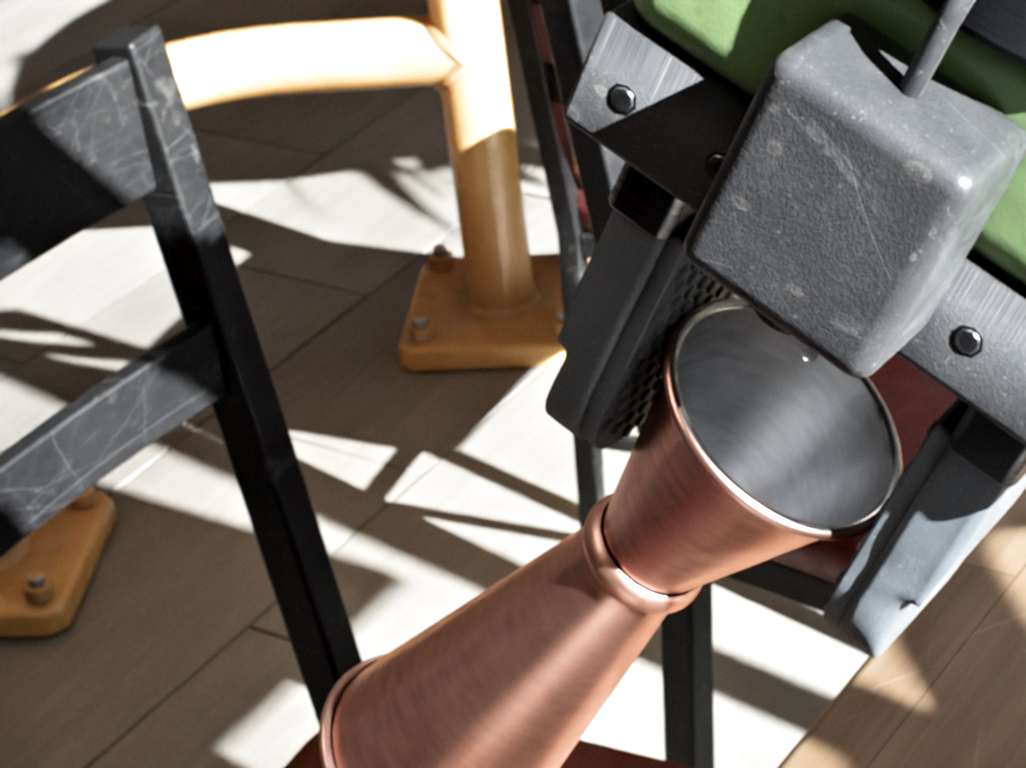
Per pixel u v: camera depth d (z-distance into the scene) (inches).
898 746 25.05
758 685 92.38
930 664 26.11
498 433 109.83
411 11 153.42
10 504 38.93
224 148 139.39
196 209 41.07
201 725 94.44
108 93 39.48
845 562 48.96
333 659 44.90
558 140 87.26
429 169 133.81
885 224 12.51
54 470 39.64
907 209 12.40
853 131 12.39
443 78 110.53
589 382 15.50
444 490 106.41
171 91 40.41
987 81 12.79
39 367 120.20
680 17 13.67
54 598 100.77
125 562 104.70
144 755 93.30
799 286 12.95
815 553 49.41
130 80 39.76
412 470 108.18
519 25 84.56
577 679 16.99
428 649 17.79
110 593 102.85
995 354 13.48
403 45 110.04
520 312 116.36
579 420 15.73
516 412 111.17
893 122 12.35
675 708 54.80
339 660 45.05
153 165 40.62
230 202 133.36
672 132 14.05
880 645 15.20
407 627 98.22
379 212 130.11
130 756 93.35
